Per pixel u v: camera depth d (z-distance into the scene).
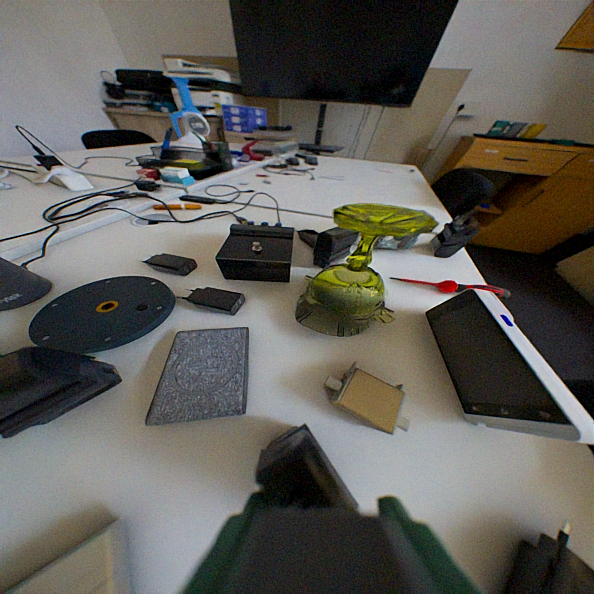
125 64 1.582
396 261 0.363
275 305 0.262
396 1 0.861
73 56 1.330
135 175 0.605
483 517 0.131
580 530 0.129
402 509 0.083
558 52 1.032
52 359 0.130
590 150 1.071
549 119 1.231
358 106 1.411
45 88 1.277
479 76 1.166
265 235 0.298
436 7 0.847
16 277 0.222
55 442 0.146
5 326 0.215
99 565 0.101
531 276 1.504
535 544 0.123
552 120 1.231
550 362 0.949
